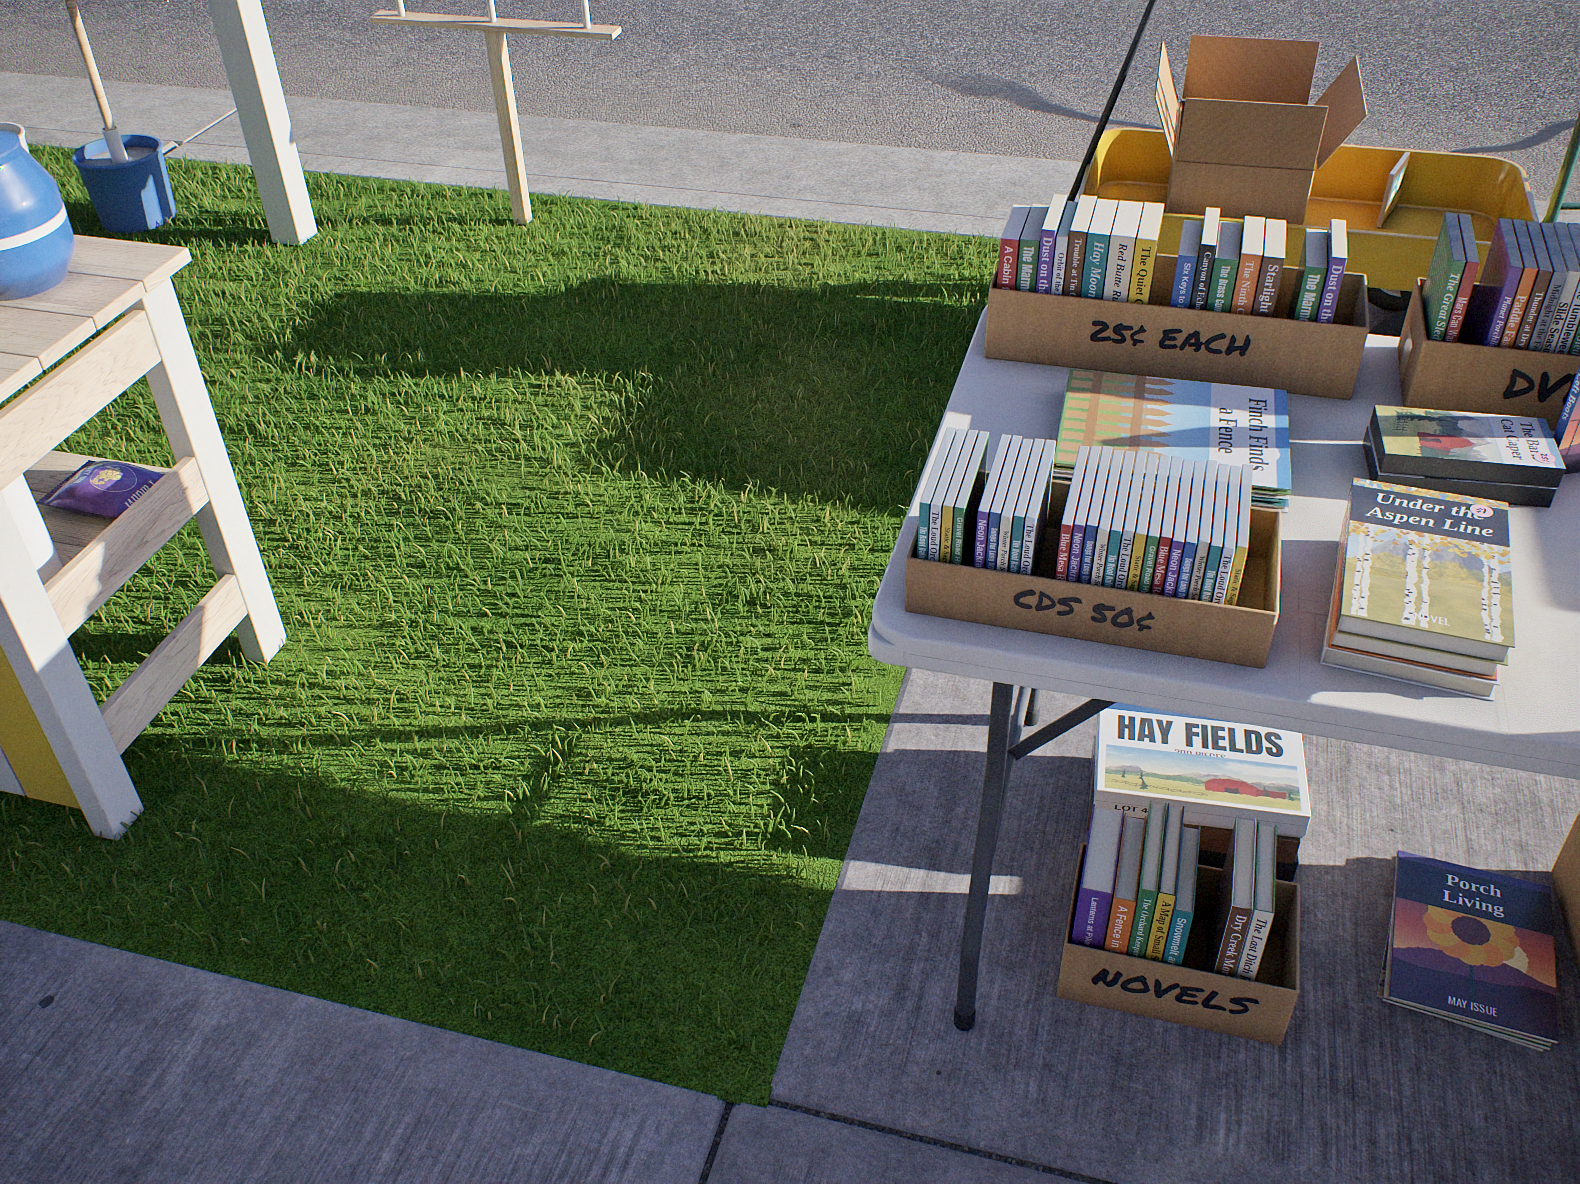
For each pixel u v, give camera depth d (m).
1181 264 1.738
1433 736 1.341
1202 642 1.394
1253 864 1.838
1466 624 1.325
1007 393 1.807
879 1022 1.951
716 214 3.999
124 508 2.275
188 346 2.222
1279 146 2.899
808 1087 1.877
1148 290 1.768
